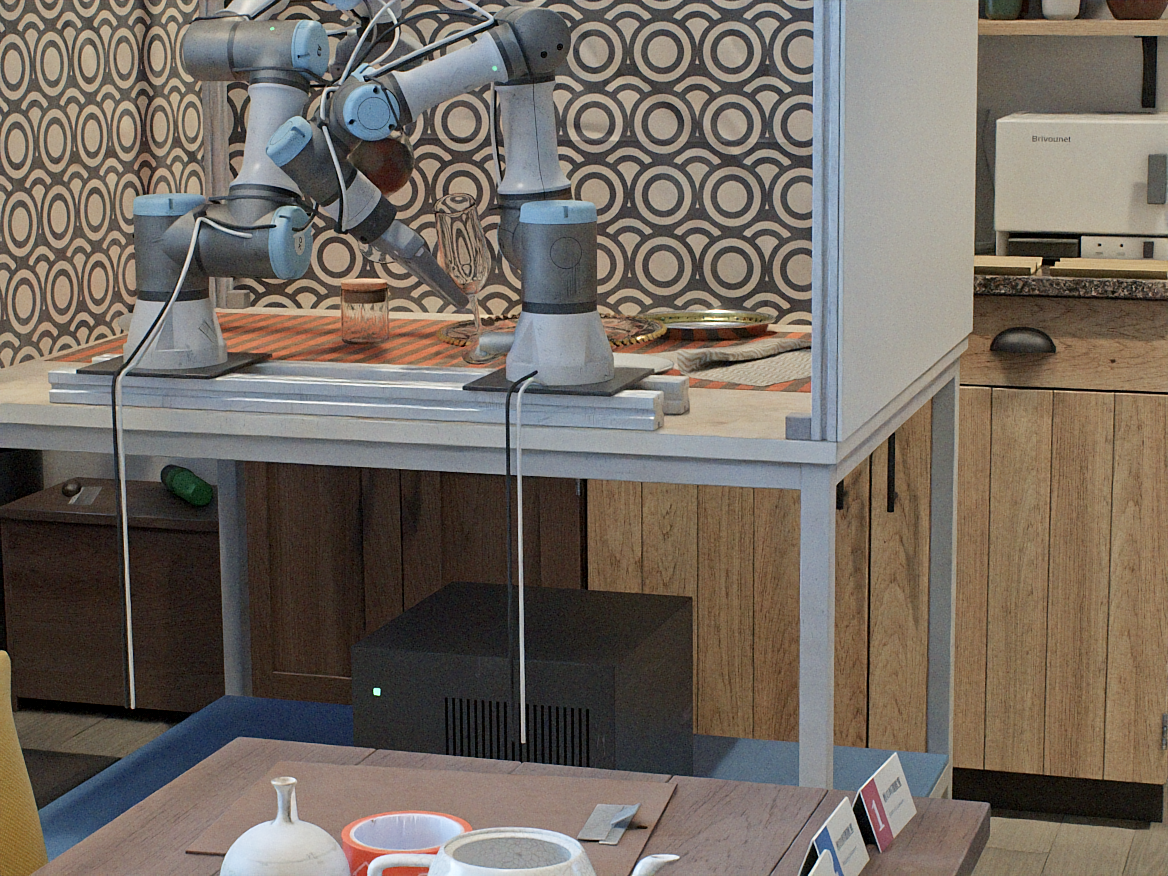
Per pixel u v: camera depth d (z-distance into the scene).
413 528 4.396
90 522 4.704
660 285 3.826
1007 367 4.035
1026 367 4.026
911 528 4.129
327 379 3.057
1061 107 4.361
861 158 2.869
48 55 3.509
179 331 3.114
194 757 3.794
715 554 4.238
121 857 1.925
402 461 3.016
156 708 4.743
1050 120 4.075
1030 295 4.017
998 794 4.226
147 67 3.789
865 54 2.864
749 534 4.214
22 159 3.456
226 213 3.084
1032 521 4.066
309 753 2.179
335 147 3.018
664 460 2.917
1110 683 4.074
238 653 4.104
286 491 4.466
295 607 4.501
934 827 1.975
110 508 4.740
